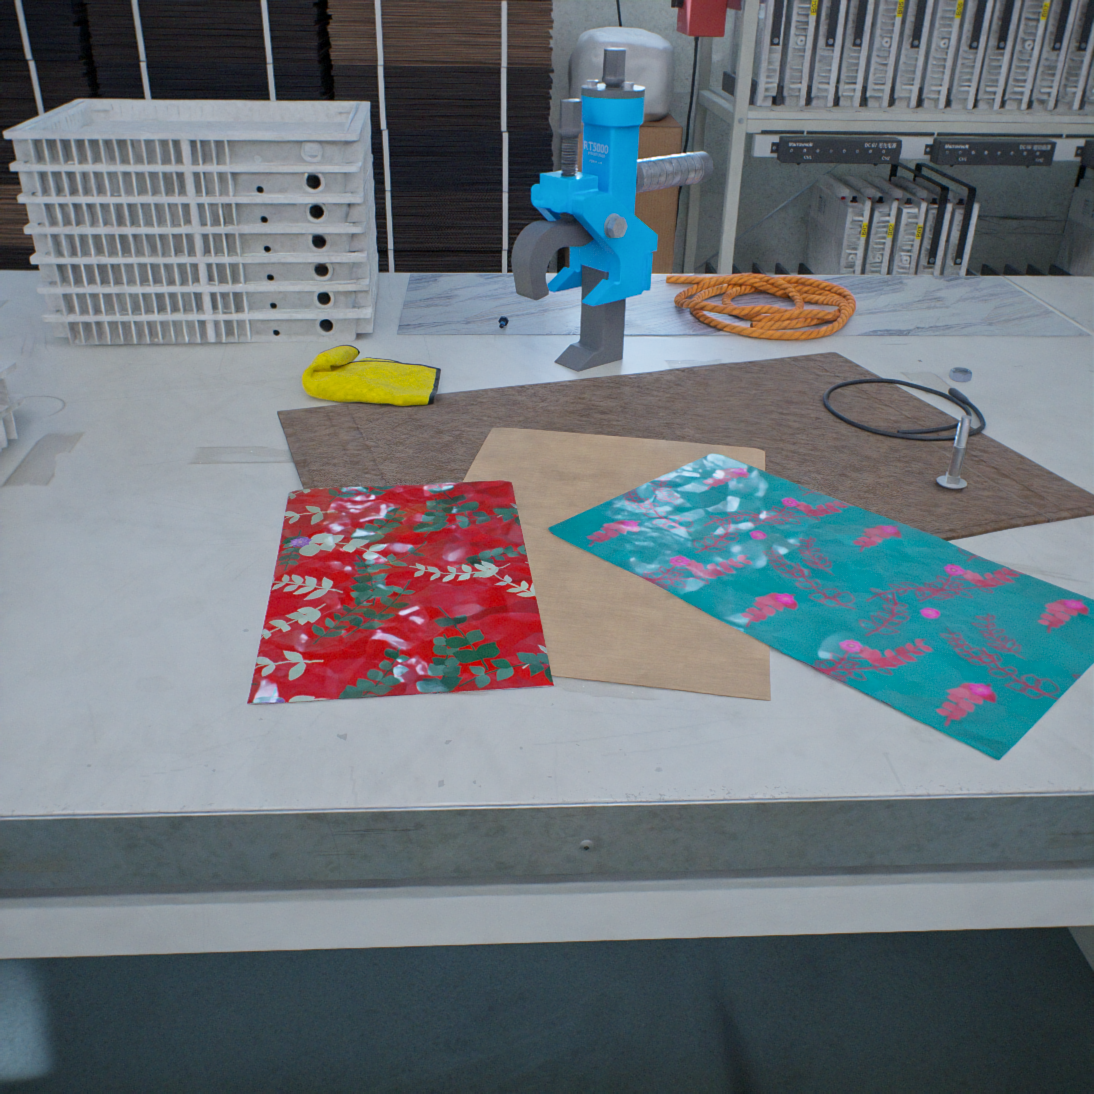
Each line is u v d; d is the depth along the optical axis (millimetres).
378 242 2782
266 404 1080
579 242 1117
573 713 651
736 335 1307
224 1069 1226
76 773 595
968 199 2607
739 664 697
